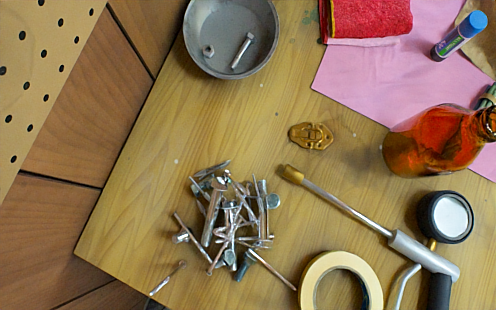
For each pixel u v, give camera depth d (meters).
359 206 0.504
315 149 0.513
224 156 0.514
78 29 0.279
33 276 0.419
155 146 0.516
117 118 0.467
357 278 0.486
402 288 0.469
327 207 0.503
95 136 0.429
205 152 0.515
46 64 0.261
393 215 0.502
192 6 0.514
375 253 0.494
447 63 0.535
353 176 0.510
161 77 0.533
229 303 0.483
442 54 0.514
